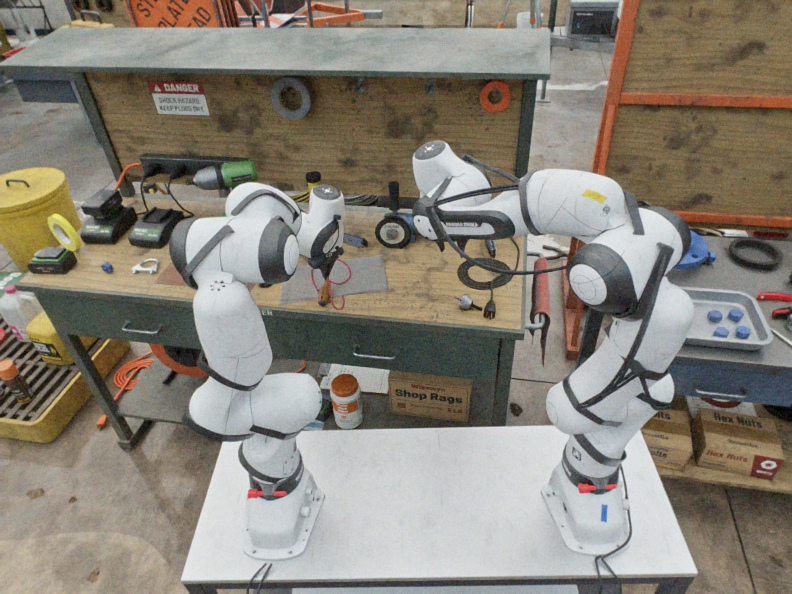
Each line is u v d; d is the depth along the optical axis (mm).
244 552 1205
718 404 1969
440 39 1568
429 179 1157
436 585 1180
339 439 1433
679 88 2088
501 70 1394
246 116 1886
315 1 7636
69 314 1811
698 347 1445
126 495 2150
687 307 839
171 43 1676
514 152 1789
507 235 979
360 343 1639
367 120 1814
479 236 1023
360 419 2089
